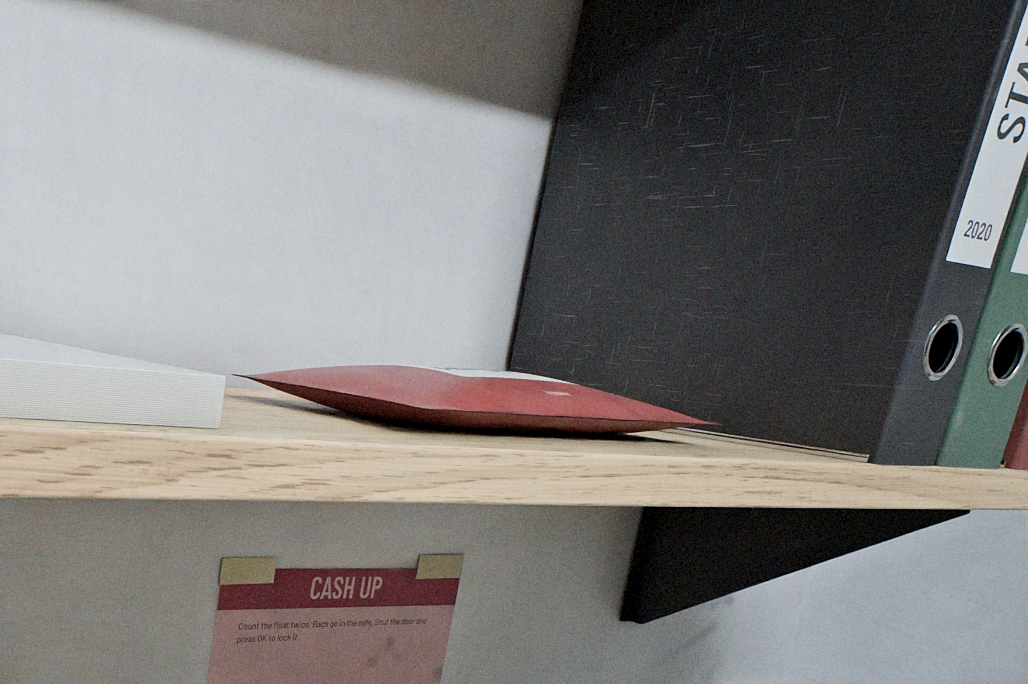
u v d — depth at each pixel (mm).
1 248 599
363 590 787
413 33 695
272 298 691
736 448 615
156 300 652
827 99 618
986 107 562
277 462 409
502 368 801
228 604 731
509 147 754
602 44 732
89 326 635
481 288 773
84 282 627
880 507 610
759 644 1040
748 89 653
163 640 714
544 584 879
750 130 652
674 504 527
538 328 773
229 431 413
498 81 736
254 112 654
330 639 783
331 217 698
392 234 724
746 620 1021
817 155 622
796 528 819
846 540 790
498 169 754
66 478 368
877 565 2050
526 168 766
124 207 628
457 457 453
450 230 747
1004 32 555
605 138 729
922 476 621
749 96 653
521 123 754
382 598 798
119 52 605
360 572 781
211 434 395
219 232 662
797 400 630
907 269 586
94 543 671
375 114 695
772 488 560
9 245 601
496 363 797
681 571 895
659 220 698
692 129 680
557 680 915
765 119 645
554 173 762
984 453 645
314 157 681
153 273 647
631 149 714
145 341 655
